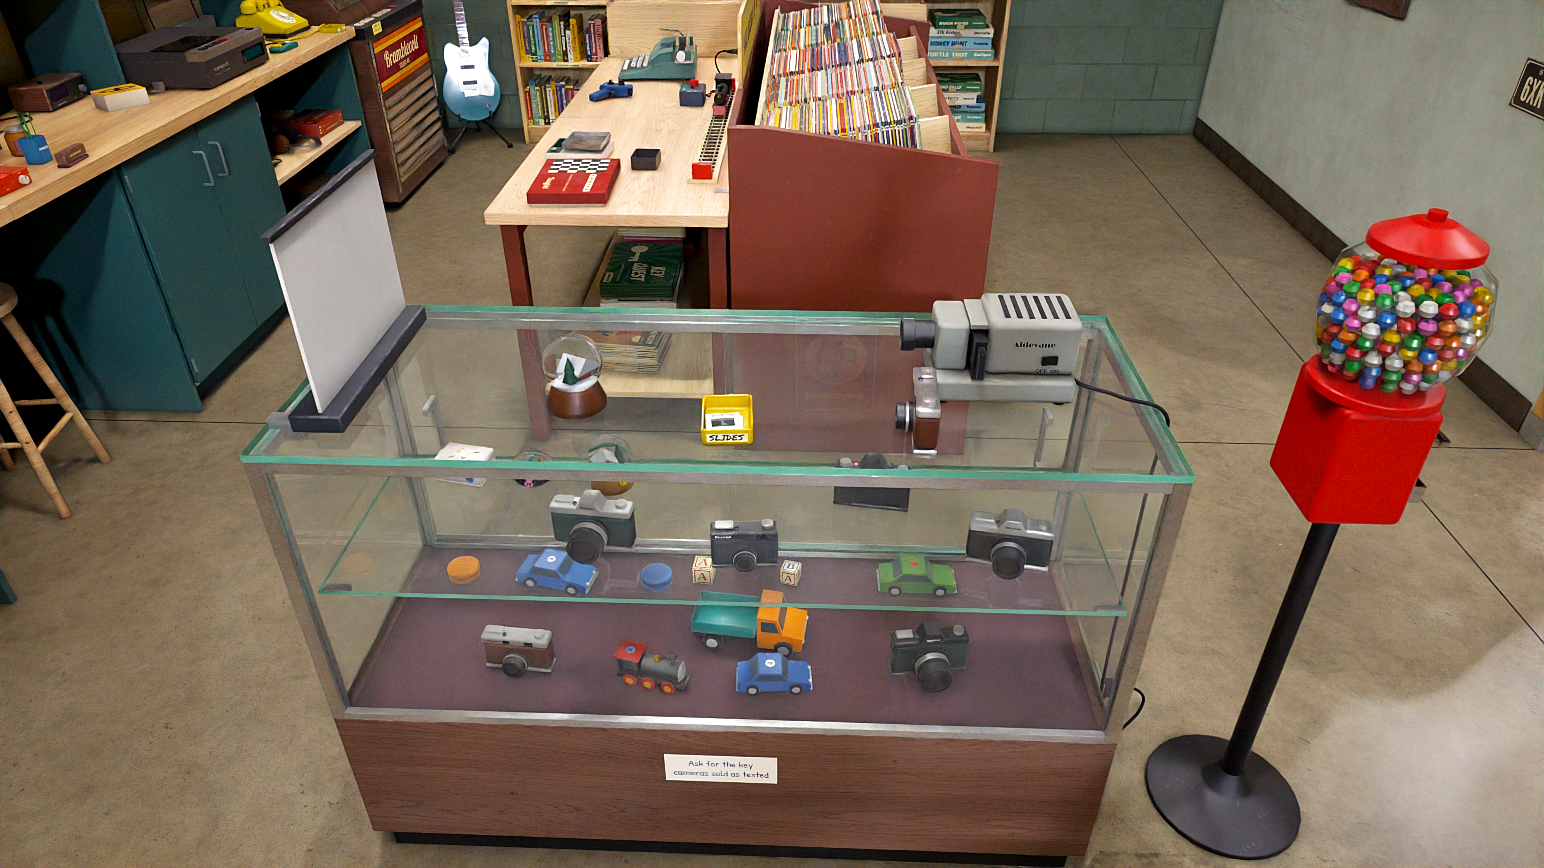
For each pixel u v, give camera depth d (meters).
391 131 4.791
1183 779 2.050
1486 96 3.396
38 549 2.743
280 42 4.048
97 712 2.257
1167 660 2.379
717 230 2.774
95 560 2.703
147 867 1.931
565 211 2.750
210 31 3.626
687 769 1.765
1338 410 1.483
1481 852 1.948
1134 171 5.406
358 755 1.784
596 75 4.056
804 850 1.930
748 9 3.122
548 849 1.961
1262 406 3.352
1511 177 3.268
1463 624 2.478
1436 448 3.136
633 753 1.749
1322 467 1.524
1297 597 1.739
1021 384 1.510
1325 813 2.023
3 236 3.022
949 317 1.513
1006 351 1.498
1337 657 2.385
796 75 3.208
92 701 2.284
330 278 1.483
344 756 2.151
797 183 2.660
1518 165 3.237
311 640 1.629
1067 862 1.933
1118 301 4.041
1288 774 2.103
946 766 1.731
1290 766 2.120
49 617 2.517
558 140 3.183
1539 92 3.147
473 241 4.602
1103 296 4.081
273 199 3.737
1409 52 3.837
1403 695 2.285
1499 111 3.331
